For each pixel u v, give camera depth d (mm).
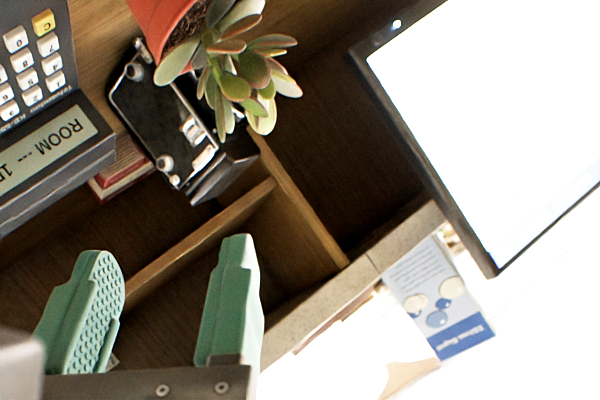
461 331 839
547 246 6228
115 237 796
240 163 495
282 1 593
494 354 4672
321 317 658
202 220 832
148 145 496
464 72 608
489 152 621
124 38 444
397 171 925
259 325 196
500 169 626
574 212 6710
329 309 661
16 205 408
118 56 462
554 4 639
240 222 736
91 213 786
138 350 811
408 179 931
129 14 419
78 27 390
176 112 469
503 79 623
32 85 365
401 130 591
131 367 809
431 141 599
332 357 8673
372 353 7344
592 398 3208
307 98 874
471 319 822
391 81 582
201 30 347
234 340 165
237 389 140
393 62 582
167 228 818
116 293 224
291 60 800
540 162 641
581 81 655
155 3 320
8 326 759
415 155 599
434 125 599
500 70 621
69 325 187
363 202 909
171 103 466
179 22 323
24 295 764
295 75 867
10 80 344
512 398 3829
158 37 330
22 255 746
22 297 763
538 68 636
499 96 622
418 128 593
